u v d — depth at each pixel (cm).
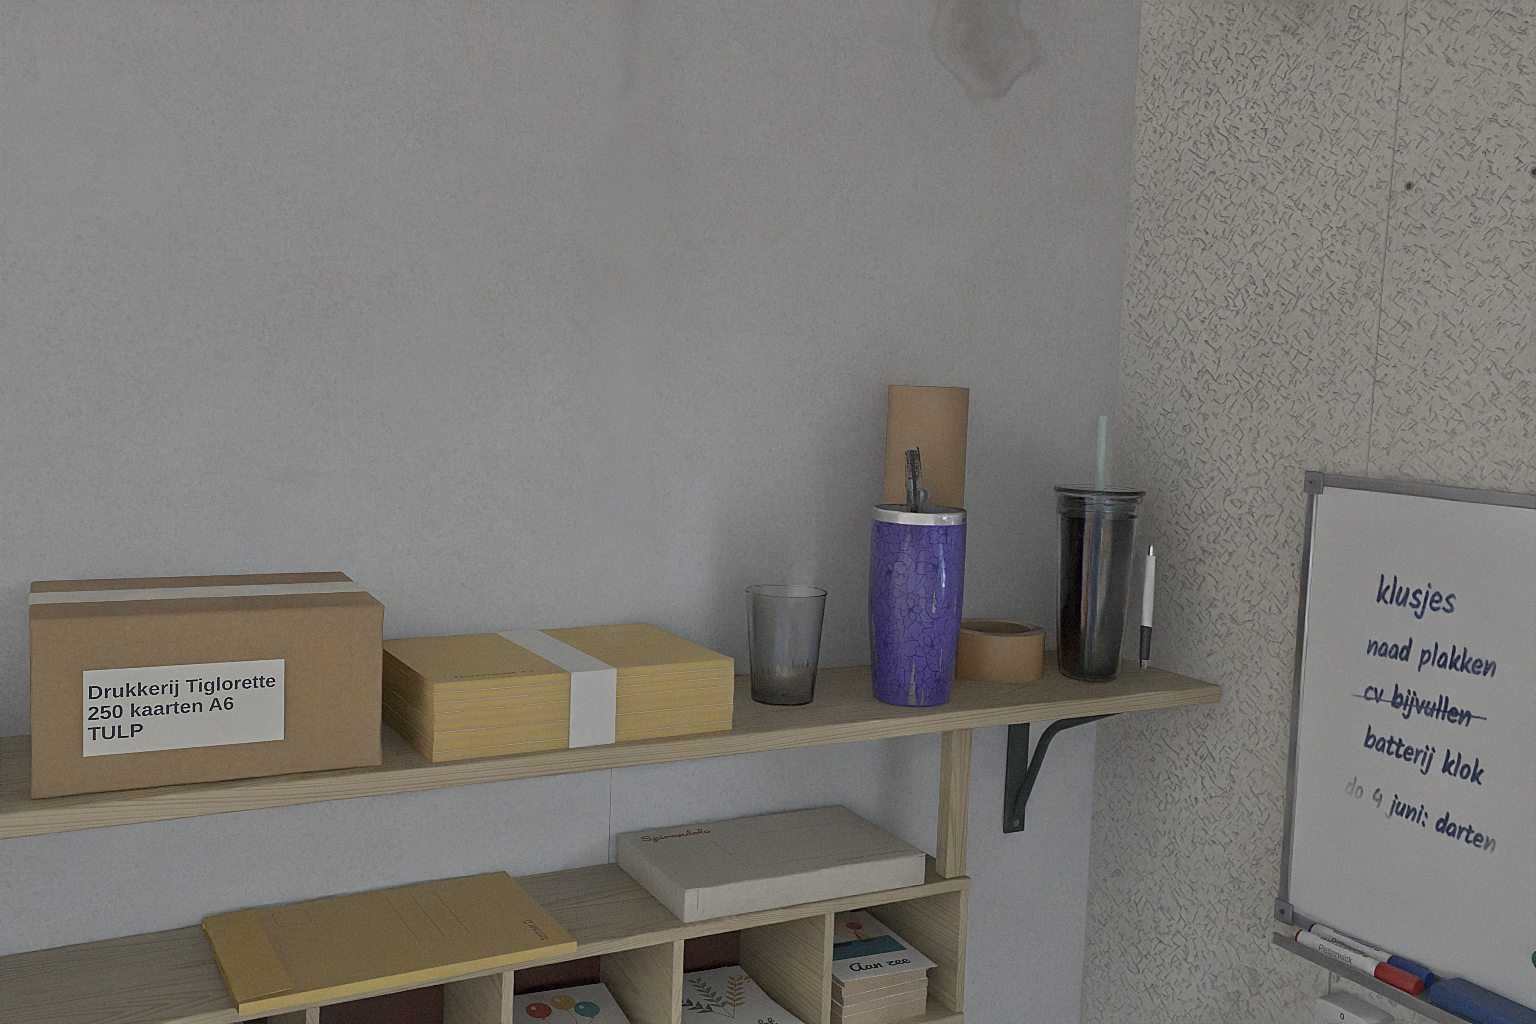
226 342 119.0
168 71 115.0
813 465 147.5
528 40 128.7
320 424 123.3
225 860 123.3
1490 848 124.9
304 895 126.9
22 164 110.8
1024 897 167.4
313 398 122.8
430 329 127.0
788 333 144.5
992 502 159.2
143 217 115.2
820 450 147.8
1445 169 129.1
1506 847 123.6
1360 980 130.4
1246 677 149.8
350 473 125.0
